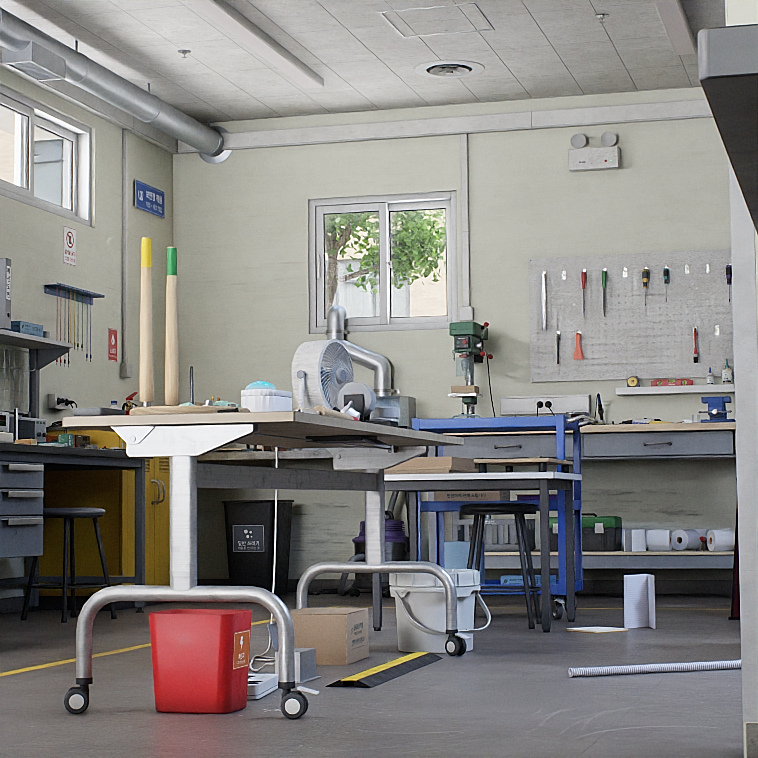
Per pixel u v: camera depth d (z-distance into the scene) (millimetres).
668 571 9398
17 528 6956
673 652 5694
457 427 7546
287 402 4491
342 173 10060
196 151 10278
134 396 9699
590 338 9580
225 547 10095
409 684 4766
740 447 3310
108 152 9453
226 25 8057
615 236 9603
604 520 8958
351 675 4832
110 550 8335
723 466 9358
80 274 9064
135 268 9765
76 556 8380
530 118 9730
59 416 8776
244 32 8179
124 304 9564
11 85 8373
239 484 4486
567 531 7248
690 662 5331
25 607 7664
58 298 8804
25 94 8519
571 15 8123
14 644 6301
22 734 3781
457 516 9639
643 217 9569
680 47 8523
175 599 4116
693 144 9522
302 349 5677
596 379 9555
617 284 9560
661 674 4968
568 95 9709
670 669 5015
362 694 4524
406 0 7857
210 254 10248
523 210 9755
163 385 10111
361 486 5589
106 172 9420
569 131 9715
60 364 8689
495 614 7764
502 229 9780
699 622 7103
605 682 4763
